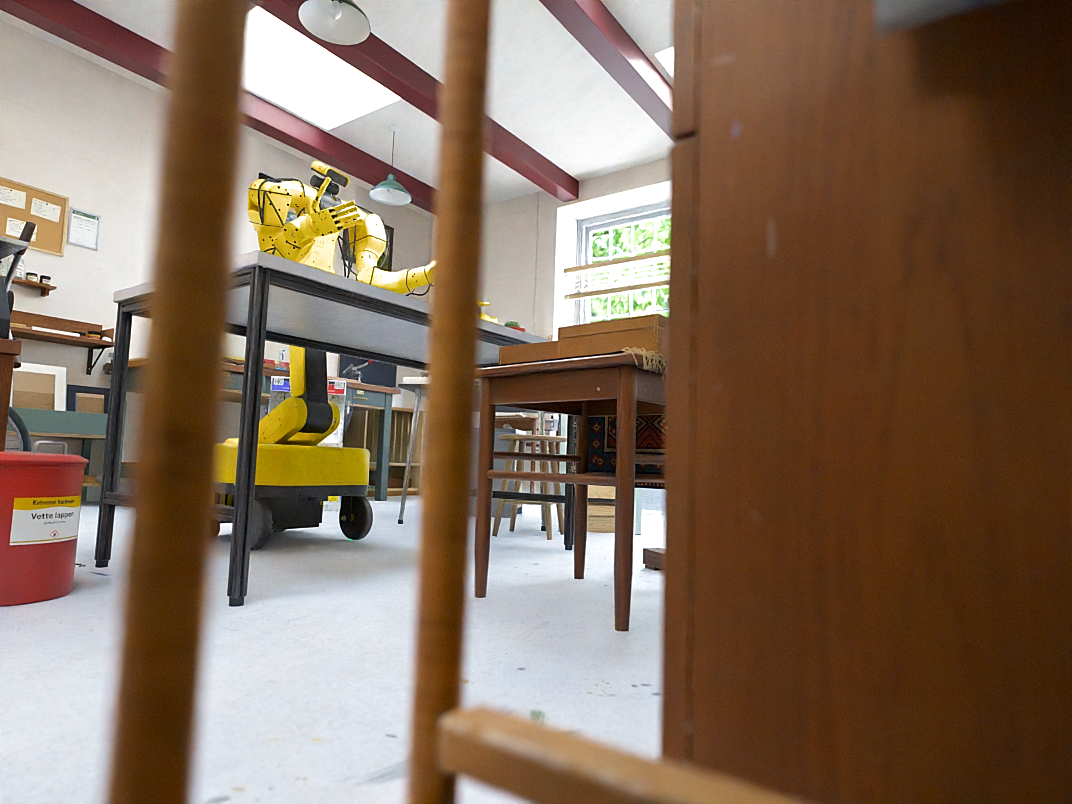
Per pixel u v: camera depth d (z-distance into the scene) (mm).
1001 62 294
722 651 342
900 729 292
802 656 319
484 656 1135
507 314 6178
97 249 4270
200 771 693
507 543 2721
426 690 252
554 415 5828
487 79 282
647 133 4958
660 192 5541
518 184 5945
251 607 1438
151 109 4578
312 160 5601
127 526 172
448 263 268
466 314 268
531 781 219
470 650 1168
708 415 358
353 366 5929
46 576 1431
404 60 4106
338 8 2965
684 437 367
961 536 286
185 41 181
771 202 348
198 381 176
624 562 1345
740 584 339
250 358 1486
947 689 284
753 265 351
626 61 3813
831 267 328
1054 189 278
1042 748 264
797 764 316
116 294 1925
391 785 677
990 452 283
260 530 2245
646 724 859
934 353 298
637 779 202
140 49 3986
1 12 3820
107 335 4190
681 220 380
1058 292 274
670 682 358
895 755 293
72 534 1499
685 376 370
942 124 305
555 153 5327
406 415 6142
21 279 3859
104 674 981
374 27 3842
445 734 243
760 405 342
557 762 215
